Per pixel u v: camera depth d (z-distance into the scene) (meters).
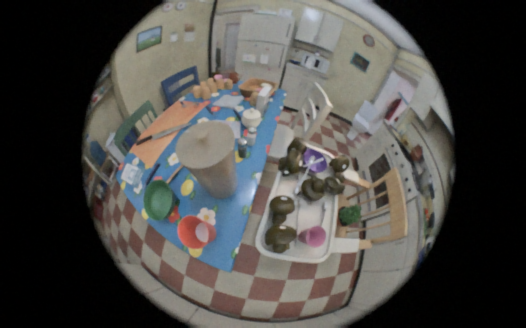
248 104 0.661
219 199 0.324
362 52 1.053
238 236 0.270
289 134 1.030
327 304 0.340
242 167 0.405
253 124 0.490
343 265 0.695
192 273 0.493
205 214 0.286
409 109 0.723
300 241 0.278
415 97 0.428
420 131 0.540
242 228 0.286
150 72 0.741
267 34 0.957
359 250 0.794
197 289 0.382
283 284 0.590
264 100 0.514
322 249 0.270
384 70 1.052
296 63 1.430
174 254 0.549
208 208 0.299
